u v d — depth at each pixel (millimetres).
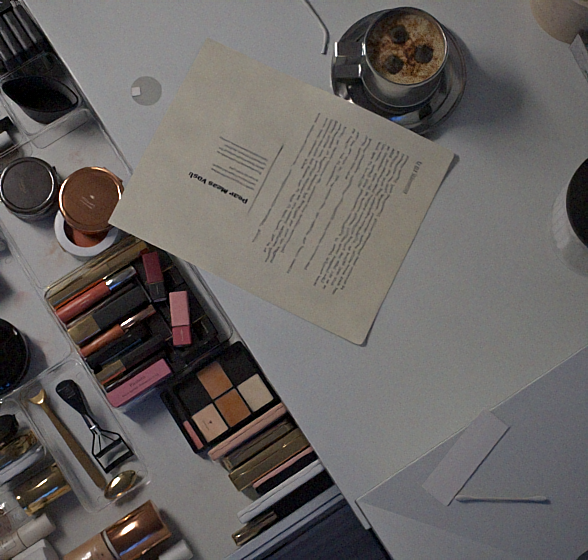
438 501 989
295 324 1173
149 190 1198
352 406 1158
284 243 1188
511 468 995
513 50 1230
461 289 1181
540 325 1174
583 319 1176
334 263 1185
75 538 1260
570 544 983
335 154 1204
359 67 1207
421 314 1176
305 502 1268
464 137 1211
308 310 1175
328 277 1182
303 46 1229
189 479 1272
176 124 1212
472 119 1215
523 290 1181
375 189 1199
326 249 1187
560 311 1177
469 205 1197
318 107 1211
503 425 1001
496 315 1176
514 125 1214
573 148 1209
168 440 1280
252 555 1190
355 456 1148
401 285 1181
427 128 1201
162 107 1216
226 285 1180
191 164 1204
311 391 1160
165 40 1230
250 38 1231
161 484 1271
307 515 1198
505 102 1219
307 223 1192
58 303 1271
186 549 1238
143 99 1217
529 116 1216
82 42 1229
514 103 1218
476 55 1228
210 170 1202
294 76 1223
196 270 1311
